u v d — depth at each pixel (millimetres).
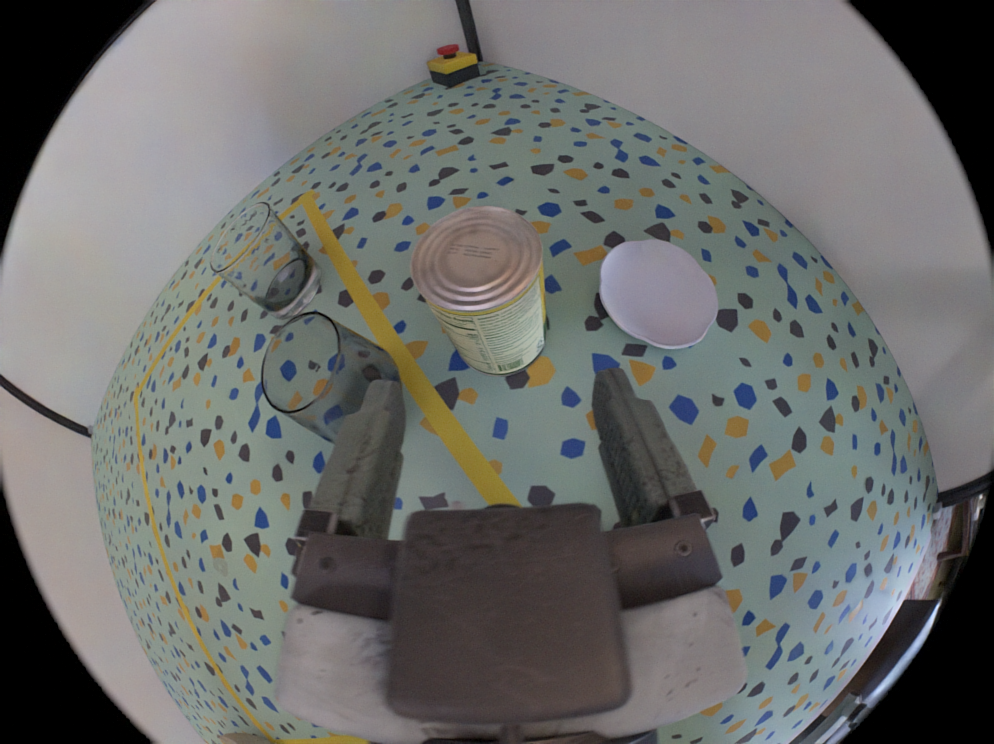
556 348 267
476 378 268
